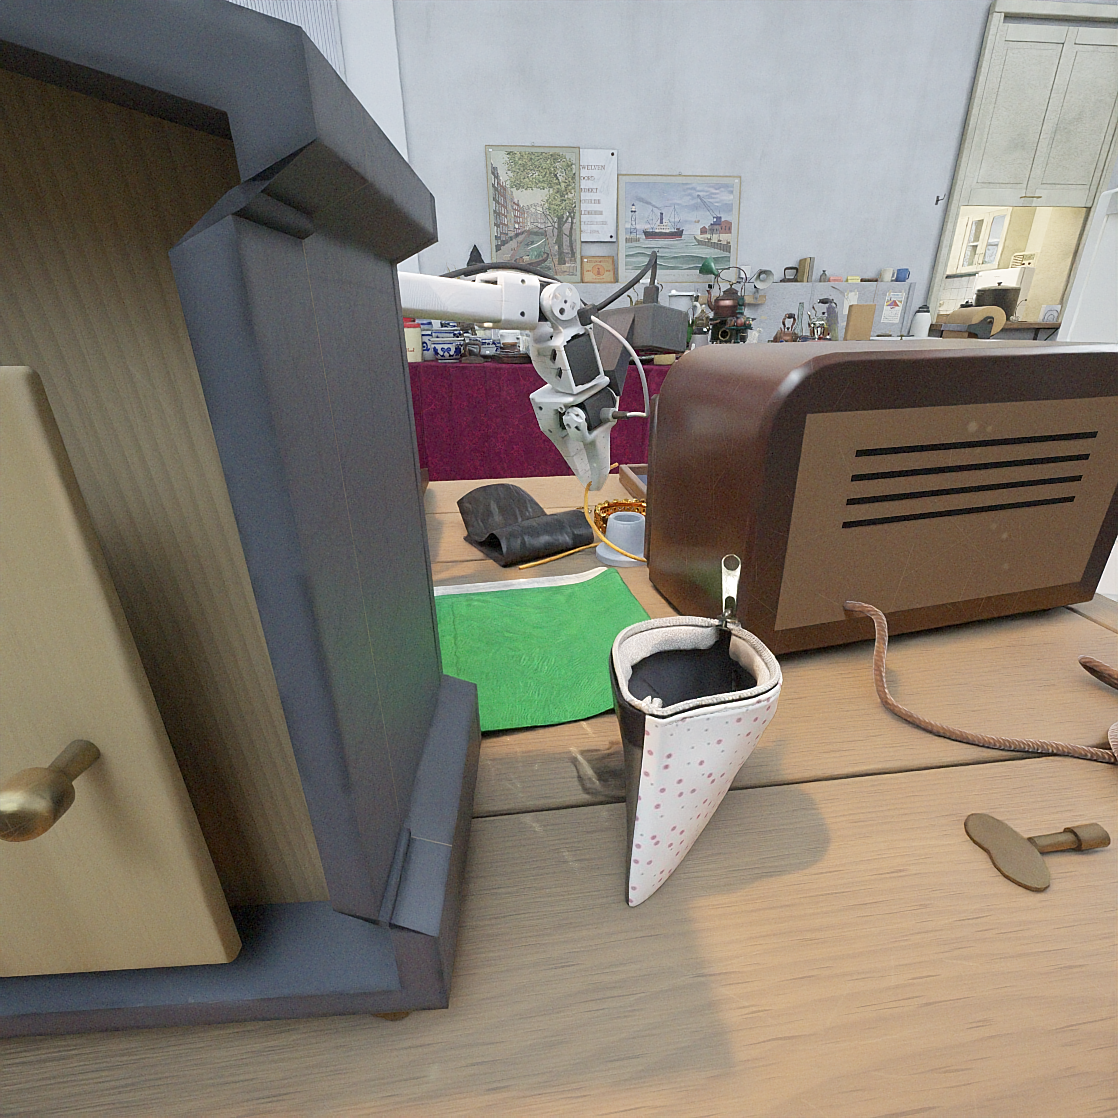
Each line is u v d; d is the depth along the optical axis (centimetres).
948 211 425.2
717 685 27.4
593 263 409.2
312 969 16.8
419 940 15.5
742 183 403.6
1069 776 27.3
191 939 14.8
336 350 13.3
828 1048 17.2
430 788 19.9
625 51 366.3
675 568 41.4
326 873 14.3
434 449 338.3
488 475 333.0
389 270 18.5
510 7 350.8
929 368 30.4
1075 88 403.6
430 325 378.2
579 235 396.3
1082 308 169.2
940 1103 16.0
